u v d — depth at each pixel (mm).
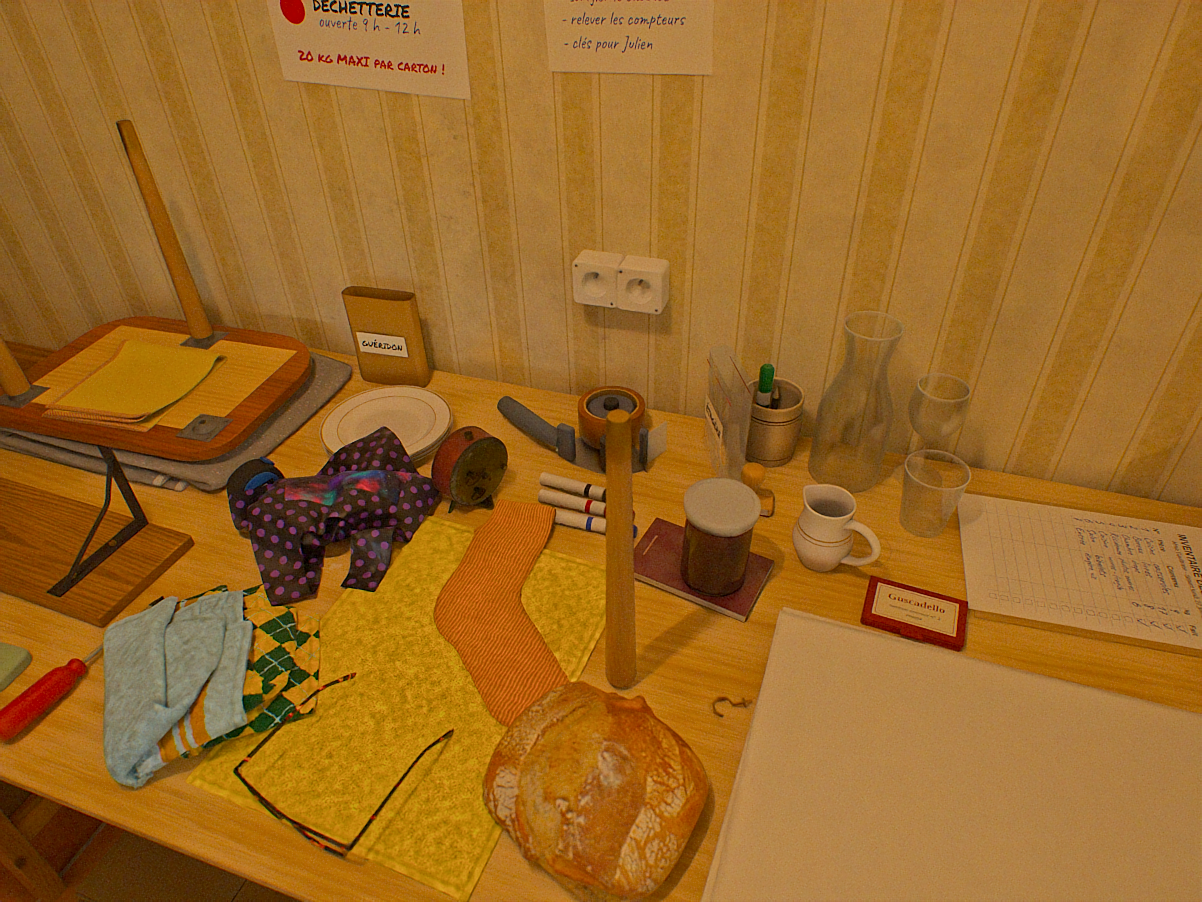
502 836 740
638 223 1112
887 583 954
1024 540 1016
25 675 894
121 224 1445
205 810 766
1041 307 1000
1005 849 691
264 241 1357
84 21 1216
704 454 1175
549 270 1205
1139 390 1020
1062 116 873
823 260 1056
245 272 1414
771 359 1169
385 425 1218
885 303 1063
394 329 1264
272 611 929
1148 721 784
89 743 825
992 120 897
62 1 1208
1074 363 1027
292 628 914
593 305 1216
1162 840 694
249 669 841
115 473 1009
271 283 1409
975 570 978
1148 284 944
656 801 682
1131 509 1064
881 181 974
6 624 952
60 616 960
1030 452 1121
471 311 1299
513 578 979
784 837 703
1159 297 948
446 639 910
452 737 816
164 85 1237
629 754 696
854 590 964
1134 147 868
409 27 1053
